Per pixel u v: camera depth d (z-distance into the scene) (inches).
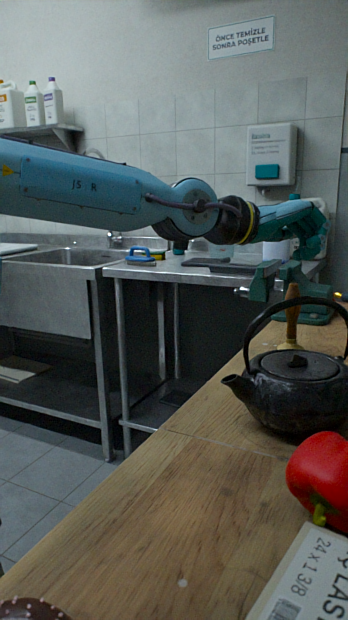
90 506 17.14
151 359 97.99
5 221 107.30
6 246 91.82
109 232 91.14
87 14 84.13
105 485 18.36
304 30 68.29
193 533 15.67
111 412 80.32
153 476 18.87
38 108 88.63
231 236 22.30
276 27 69.96
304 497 15.55
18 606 11.26
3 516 66.00
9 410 98.68
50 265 71.70
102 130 88.65
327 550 12.82
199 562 14.44
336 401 19.93
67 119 91.78
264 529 15.78
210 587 13.51
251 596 13.18
